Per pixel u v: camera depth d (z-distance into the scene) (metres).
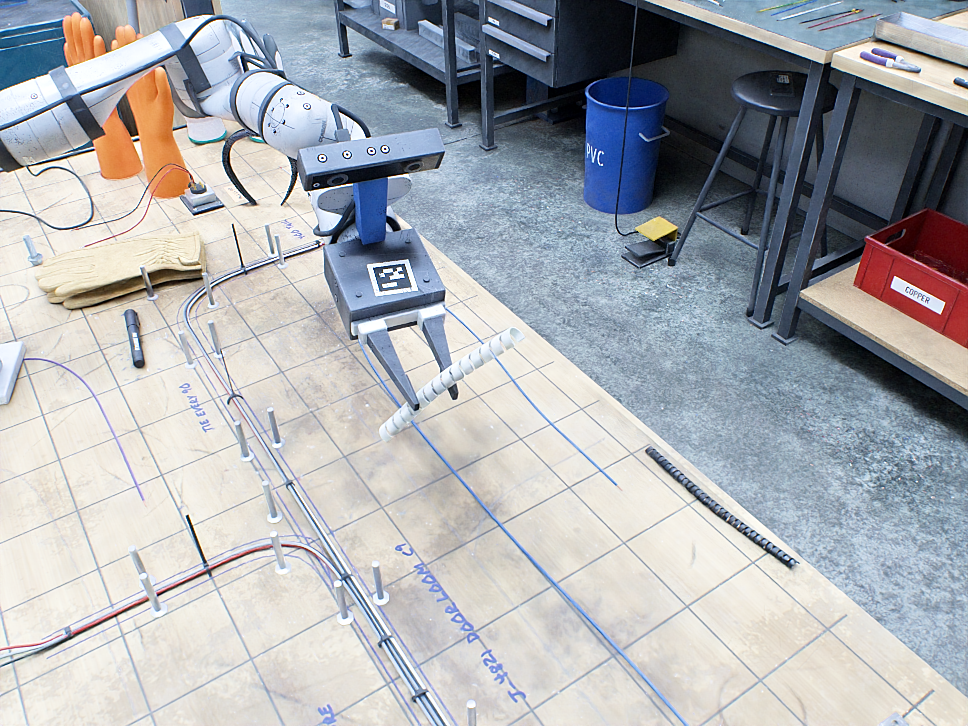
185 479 1.017
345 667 0.819
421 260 0.780
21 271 1.385
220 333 1.244
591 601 0.874
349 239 0.786
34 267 1.394
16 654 0.835
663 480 1.004
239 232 1.473
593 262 2.991
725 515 0.949
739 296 2.814
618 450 1.044
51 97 1.002
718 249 3.046
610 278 2.910
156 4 1.837
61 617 0.868
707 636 0.840
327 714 0.782
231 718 0.781
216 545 0.938
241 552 0.924
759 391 2.440
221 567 0.915
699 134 3.481
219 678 0.812
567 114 3.959
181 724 0.777
